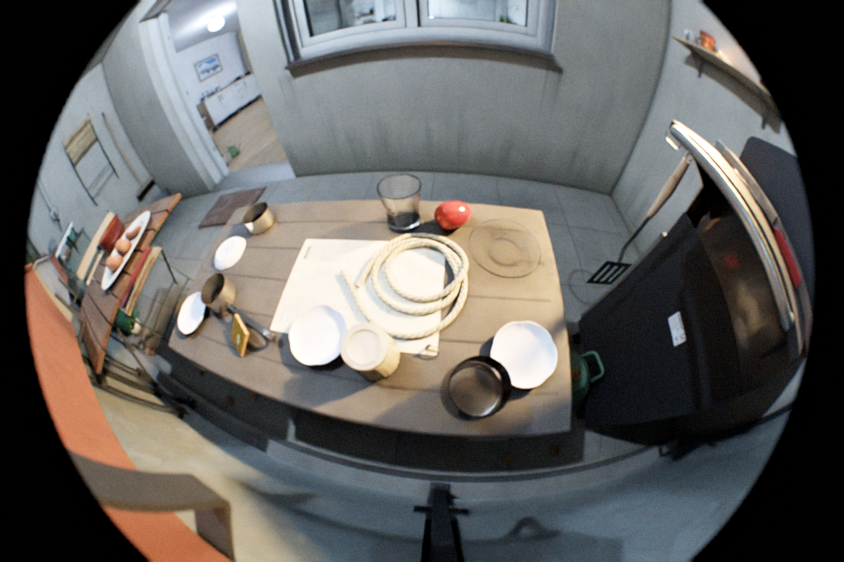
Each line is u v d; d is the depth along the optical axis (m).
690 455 0.348
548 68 0.801
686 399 0.244
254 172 1.782
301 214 0.542
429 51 0.845
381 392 0.326
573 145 1.147
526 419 0.290
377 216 0.516
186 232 1.459
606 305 0.653
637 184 1.041
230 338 0.375
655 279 0.426
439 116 1.170
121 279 0.269
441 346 0.360
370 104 1.131
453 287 0.394
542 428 0.279
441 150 1.364
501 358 0.336
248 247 0.498
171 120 0.988
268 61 0.826
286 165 1.752
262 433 0.676
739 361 0.127
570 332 0.900
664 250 0.393
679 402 0.263
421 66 0.922
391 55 0.875
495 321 0.376
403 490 0.557
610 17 0.399
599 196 1.369
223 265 0.463
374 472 0.594
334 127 1.265
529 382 0.309
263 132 2.419
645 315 0.455
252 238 0.514
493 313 0.384
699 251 0.273
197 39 1.535
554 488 0.505
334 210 0.538
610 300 0.632
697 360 0.246
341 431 0.749
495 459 0.669
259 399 0.802
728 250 0.186
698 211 0.288
